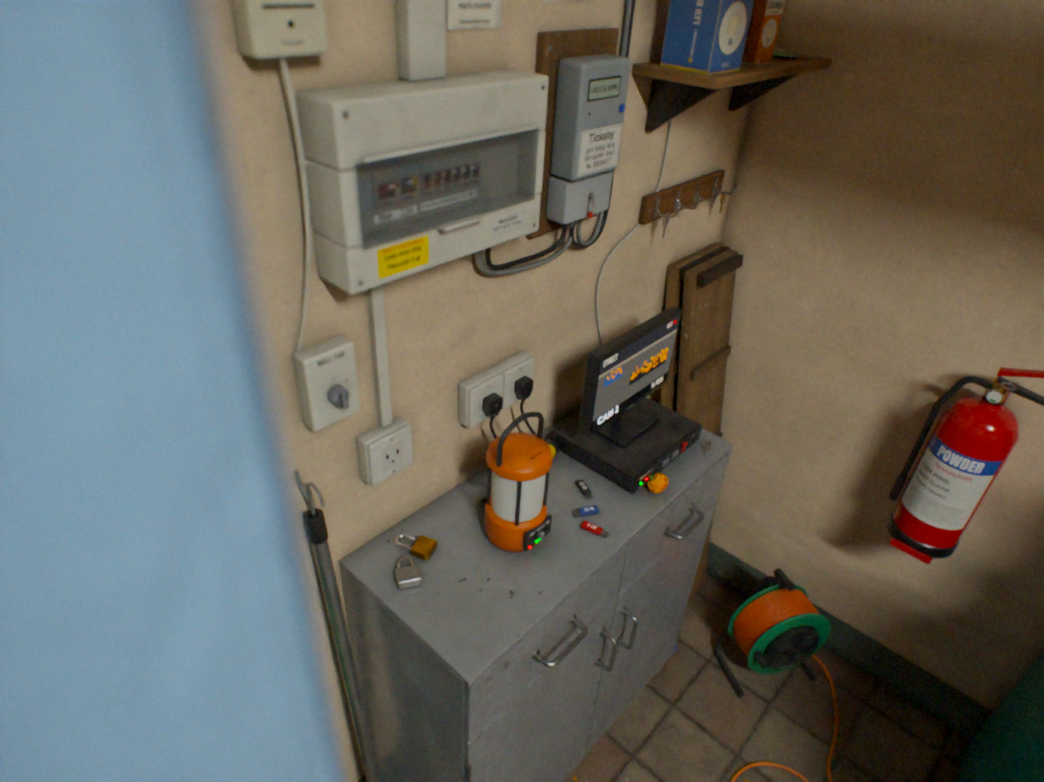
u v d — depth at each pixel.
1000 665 1.706
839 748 1.805
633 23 1.152
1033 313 1.372
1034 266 1.341
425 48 0.834
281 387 0.918
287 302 0.869
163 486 0.172
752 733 1.828
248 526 0.202
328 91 0.766
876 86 1.408
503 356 1.273
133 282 0.146
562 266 1.295
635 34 1.168
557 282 1.305
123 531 0.169
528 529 1.162
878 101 1.416
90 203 0.134
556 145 1.089
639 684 1.776
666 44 1.162
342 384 0.953
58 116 0.124
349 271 0.828
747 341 1.847
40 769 0.187
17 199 0.124
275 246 0.823
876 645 1.934
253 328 0.192
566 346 1.429
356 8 0.774
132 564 0.176
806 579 2.018
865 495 1.782
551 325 1.352
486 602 1.101
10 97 0.117
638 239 1.467
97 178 0.133
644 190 1.402
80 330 0.142
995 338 1.435
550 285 1.291
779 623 1.790
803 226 1.623
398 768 1.388
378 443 1.060
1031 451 1.471
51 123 0.124
